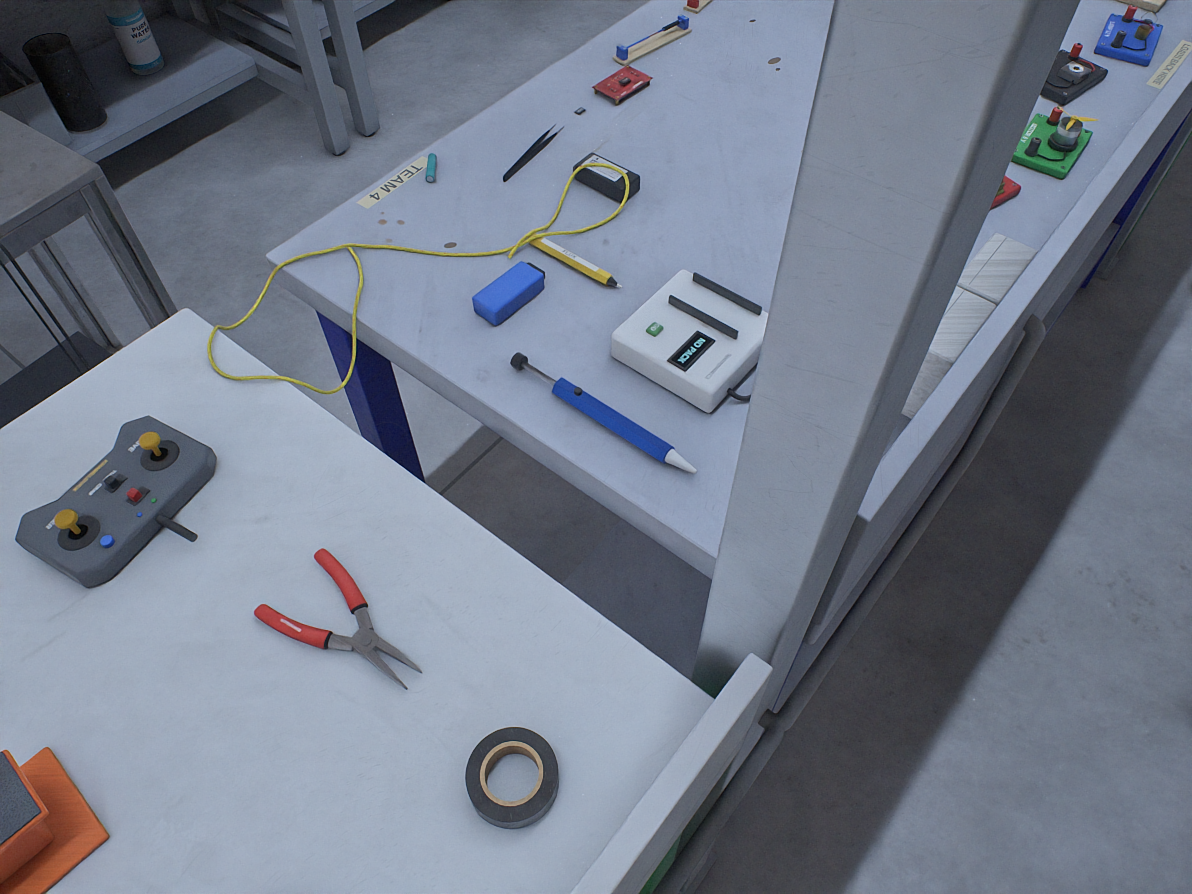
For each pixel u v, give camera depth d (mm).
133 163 2382
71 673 679
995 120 273
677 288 879
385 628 699
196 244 2182
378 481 784
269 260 963
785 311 378
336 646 681
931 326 384
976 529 1670
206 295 2073
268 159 2387
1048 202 1005
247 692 669
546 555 1646
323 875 592
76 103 2071
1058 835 1345
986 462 1763
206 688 671
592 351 875
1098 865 1320
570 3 2873
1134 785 1388
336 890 587
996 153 301
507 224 992
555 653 685
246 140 2440
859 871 1318
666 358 823
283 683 673
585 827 609
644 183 1034
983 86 263
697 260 953
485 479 1751
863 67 284
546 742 625
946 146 282
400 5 2877
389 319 904
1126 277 2077
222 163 2378
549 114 1119
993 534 1663
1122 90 1138
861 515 571
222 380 857
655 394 841
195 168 2366
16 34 2238
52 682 675
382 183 1039
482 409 849
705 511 762
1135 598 1581
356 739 647
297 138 2443
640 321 852
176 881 591
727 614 604
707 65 1184
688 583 1388
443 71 2639
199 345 885
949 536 1662
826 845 1340
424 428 1829
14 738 650
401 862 597
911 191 301
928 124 282
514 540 1666
